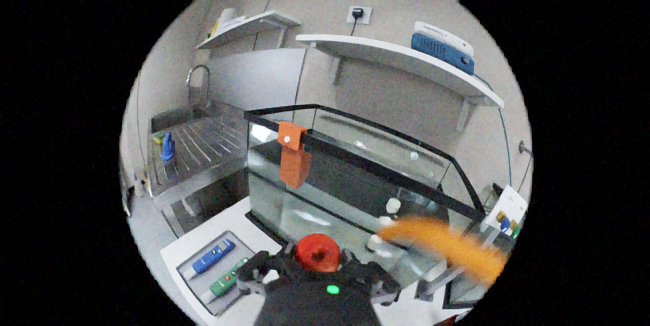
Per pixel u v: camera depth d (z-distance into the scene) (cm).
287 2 47.4
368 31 41.0
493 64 20.5
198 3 54.2
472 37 21.3
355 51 37.5
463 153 39.2
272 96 68.3
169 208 28.2
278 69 62.1
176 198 29.8
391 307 26.2
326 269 16.8
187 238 29.8
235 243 36.0
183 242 27.9
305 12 46.9
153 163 31.2
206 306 15.5
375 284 11.2
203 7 67.8
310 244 18.4
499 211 14.2
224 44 76.4
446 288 27.9
